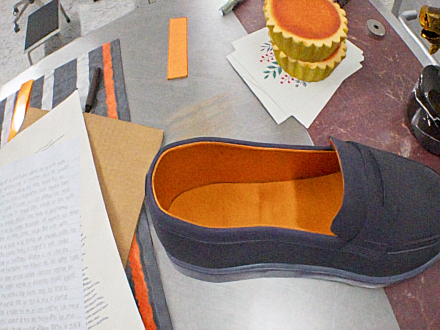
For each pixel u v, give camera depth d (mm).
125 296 242
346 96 342
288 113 331
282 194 261
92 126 323
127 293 242
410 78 357
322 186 265
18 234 274
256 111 337
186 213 254
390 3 1911
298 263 238
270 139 321
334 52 328
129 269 264
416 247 212
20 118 344
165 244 215
